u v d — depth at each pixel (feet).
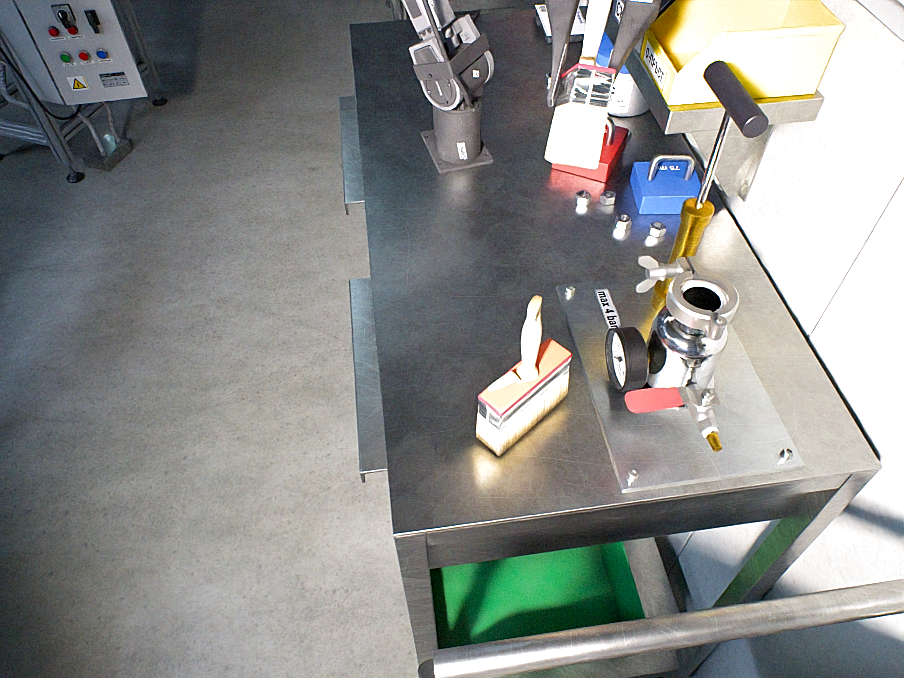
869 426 2.357
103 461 5.606
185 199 7.739
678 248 2.383
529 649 1.667
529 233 2.928
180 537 5.182
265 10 10.659
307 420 5.838
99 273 6.998
